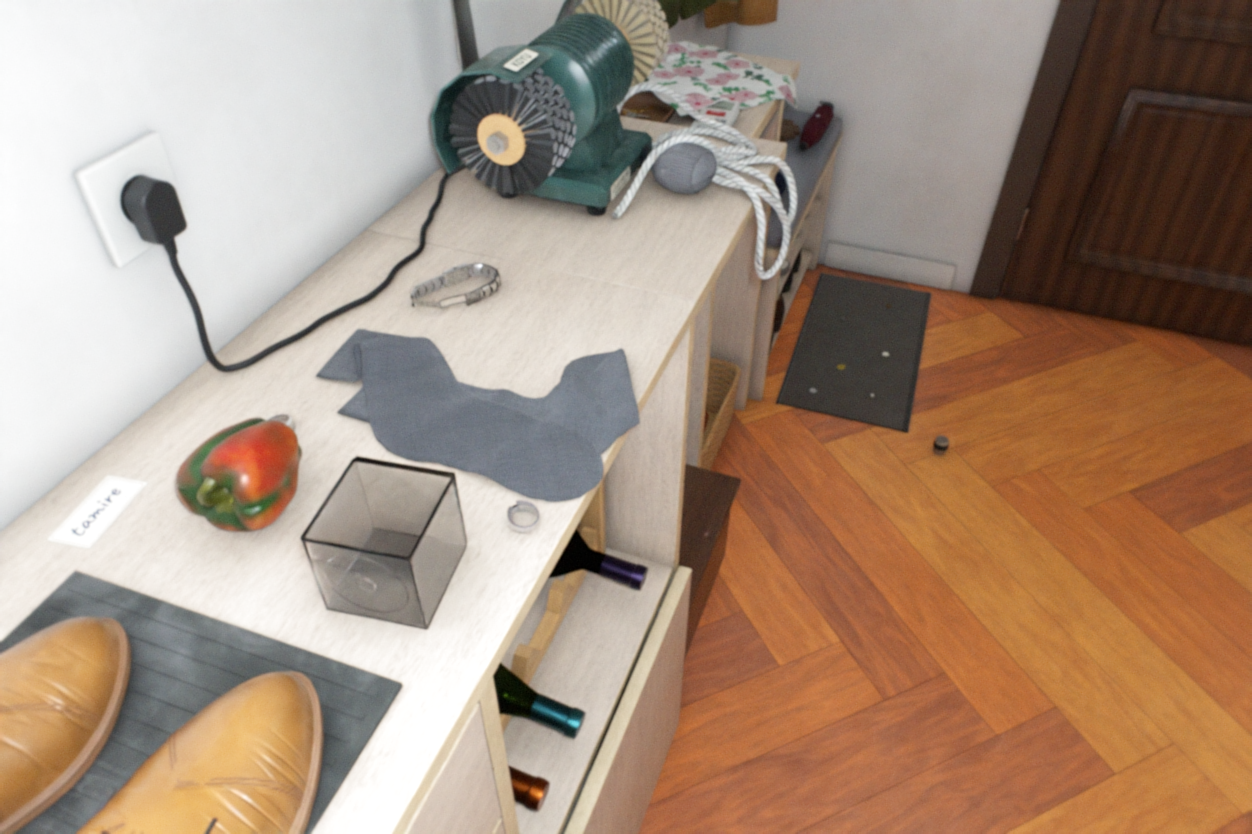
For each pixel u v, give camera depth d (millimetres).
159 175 718
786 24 2236
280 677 530
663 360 837
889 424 2083
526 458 723
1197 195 2142
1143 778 1445
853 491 1926
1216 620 1680
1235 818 1397
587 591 1137
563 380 776
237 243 831
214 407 777
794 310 2442
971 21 2083
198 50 735
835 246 2559
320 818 507
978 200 2341
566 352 841
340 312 881
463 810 610
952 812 1400
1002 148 2237
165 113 720
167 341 779
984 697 1553
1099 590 1731
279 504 653
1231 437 2067
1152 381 2221
